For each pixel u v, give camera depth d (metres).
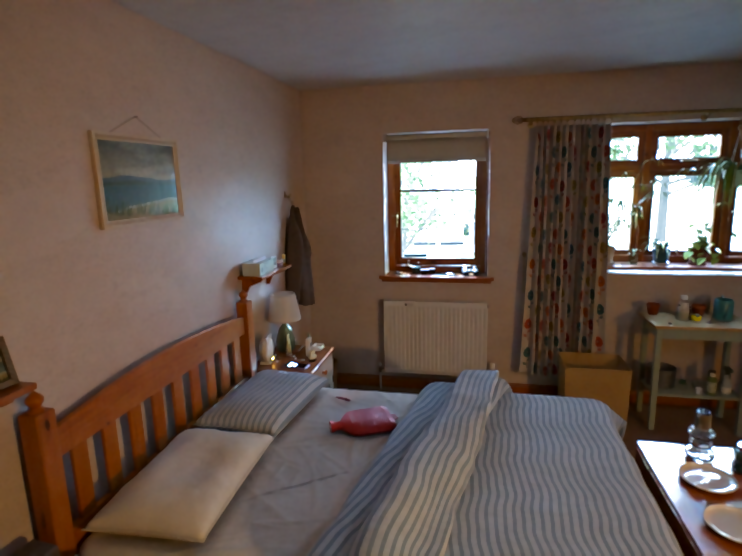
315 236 4.021
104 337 1.863
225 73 2.713
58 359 1.660
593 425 2.225
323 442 2.204
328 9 2.022
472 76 3.454
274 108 3.365
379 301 4.013
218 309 2.680
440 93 3.608
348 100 3.756
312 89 3.795
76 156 1.720
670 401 3.667
